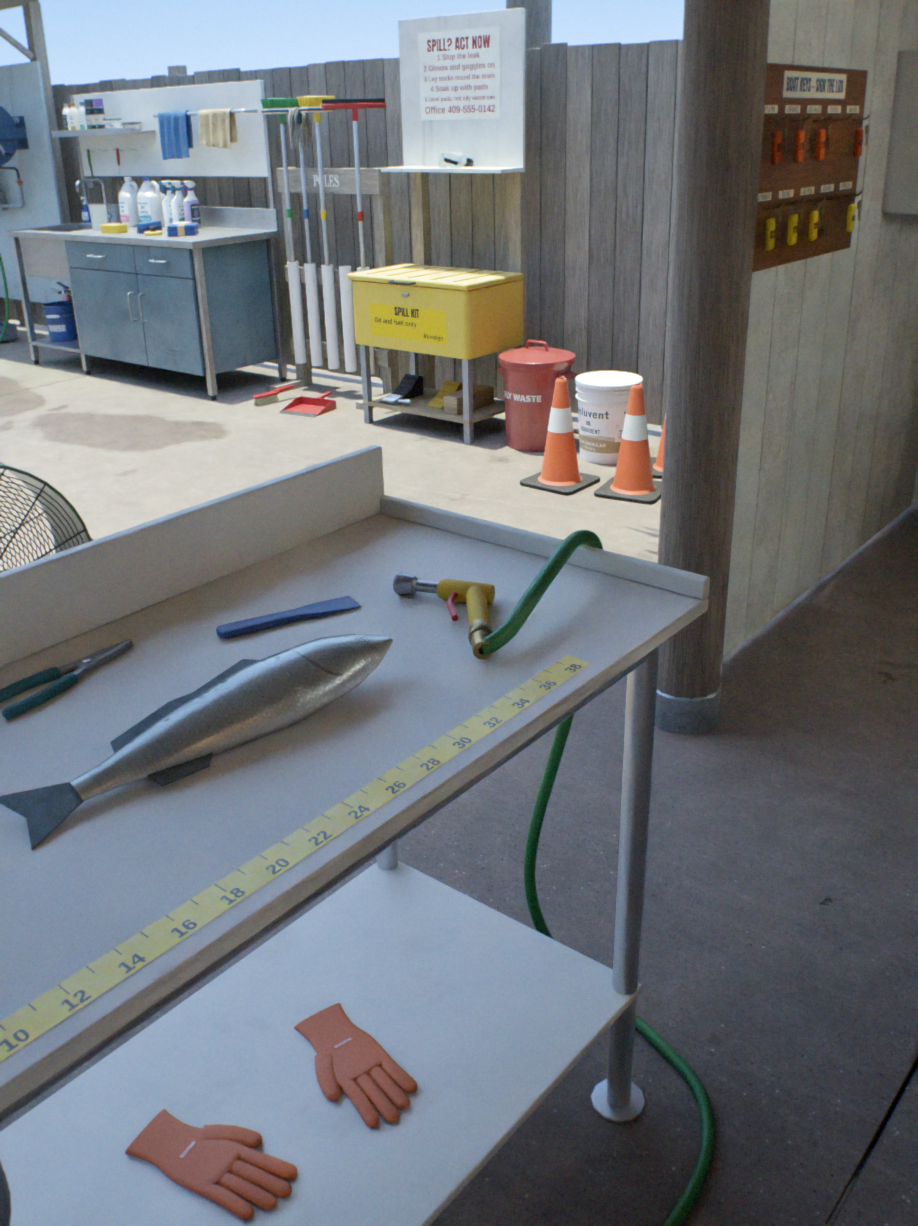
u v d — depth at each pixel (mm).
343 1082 1496
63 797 1014
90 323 6789
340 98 5919
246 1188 1343
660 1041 1862
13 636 1292
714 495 2564
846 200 3016
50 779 1068
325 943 1771
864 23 2881
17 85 7344
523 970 1705
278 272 6424
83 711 1191
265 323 6496
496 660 1280
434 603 1433
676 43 4637
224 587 1498
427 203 5590
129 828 991
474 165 5255
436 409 5497
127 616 1418
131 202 6824
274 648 1323
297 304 6266
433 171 5211
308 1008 1640
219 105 6290
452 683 1232
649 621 1367
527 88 5172
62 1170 1382
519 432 5165
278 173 6081
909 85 3121
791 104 2610
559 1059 1539
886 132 3182
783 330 2936
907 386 3916
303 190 5942
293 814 1007
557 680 1231
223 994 1670
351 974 1705
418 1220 1312
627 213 5065
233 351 6361
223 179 6723
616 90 4887
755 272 2718
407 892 1885
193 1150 1397
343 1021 1602
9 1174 1376
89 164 7186
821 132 2707
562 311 5481
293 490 1594
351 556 1592
